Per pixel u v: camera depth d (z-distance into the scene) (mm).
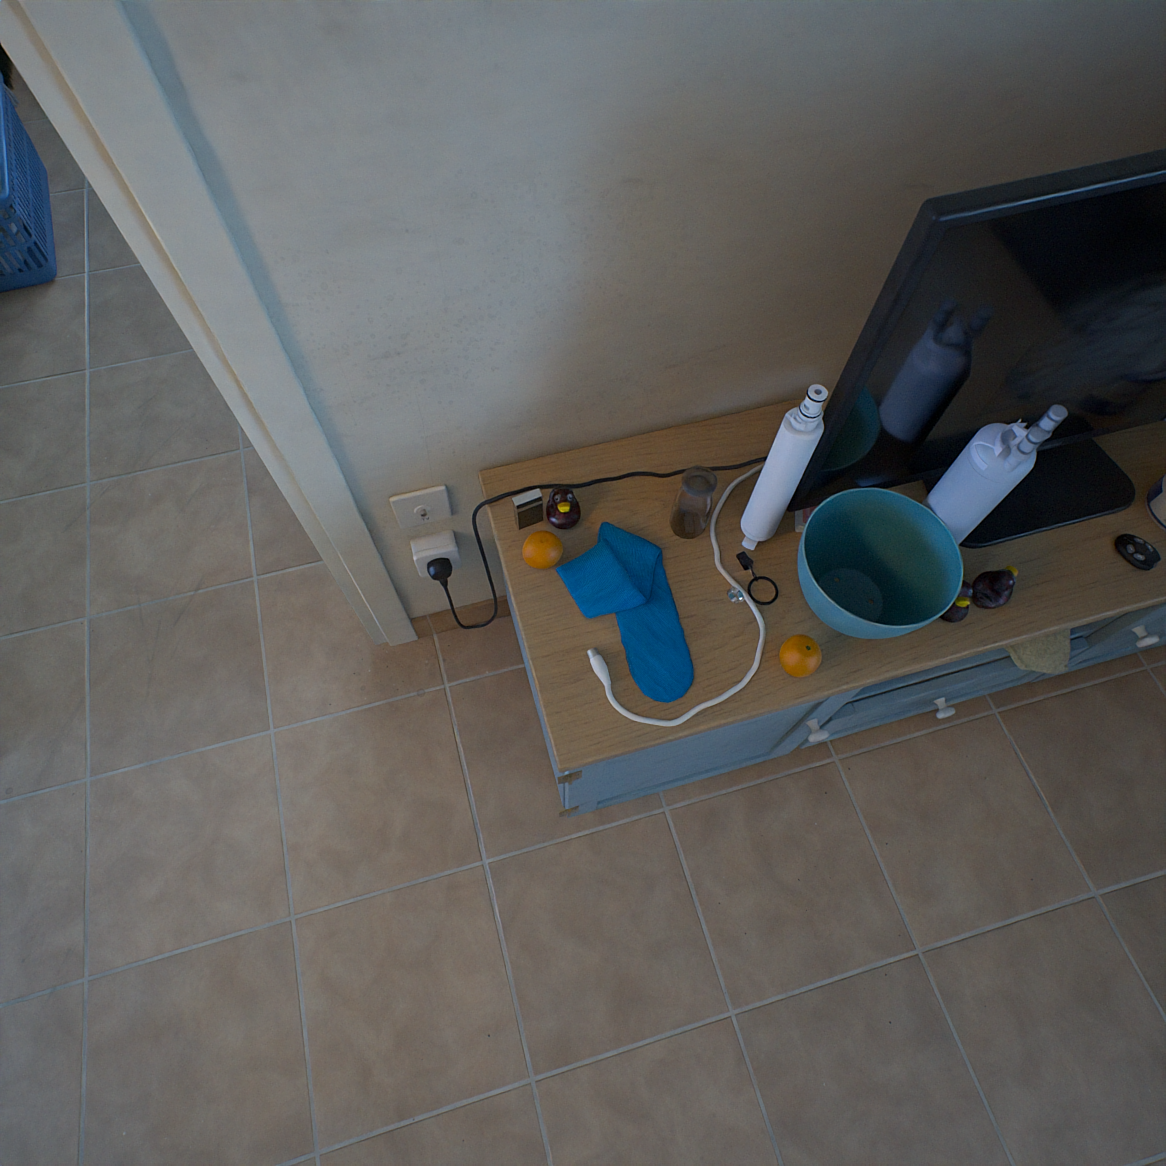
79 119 557
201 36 532
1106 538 1012
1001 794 1372
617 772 1062
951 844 1334
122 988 1231
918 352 715
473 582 1375
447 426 973
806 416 770
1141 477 1055
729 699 911
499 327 848
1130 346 815
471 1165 1130
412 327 813
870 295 973
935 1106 1166
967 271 630
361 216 683
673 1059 1190
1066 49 735
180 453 1696
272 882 1302
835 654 937
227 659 1481
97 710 1435
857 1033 1207
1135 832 1345
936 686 1167
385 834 1338
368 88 590
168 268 676
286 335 776
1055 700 1451
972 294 659
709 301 903
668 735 892
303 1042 1199
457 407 947
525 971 1244
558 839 1337
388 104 604
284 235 679
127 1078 1178
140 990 1230
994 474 789
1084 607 967
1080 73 764
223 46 540
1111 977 1244
